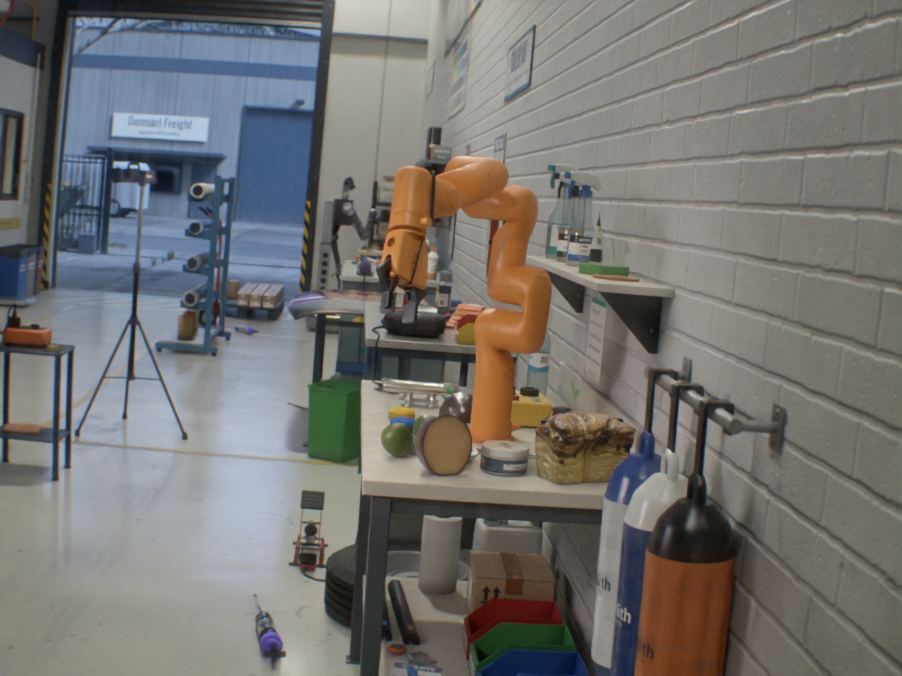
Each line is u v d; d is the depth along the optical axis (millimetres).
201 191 9715
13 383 7838
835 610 1518
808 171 1751
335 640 3864
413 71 14423
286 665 3603
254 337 11478
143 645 3616
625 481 2216
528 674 2632
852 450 1521
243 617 3984
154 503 5291
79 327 11047
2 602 3796
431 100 12490
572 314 3620
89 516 4959
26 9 13911
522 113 5109
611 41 3300
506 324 2776
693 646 1862
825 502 1595
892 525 1377
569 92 3948
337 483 6025
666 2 2688
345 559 4150
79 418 6947
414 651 3007
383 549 2385
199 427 7059
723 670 1947
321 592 4335
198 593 4171
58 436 5457
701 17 2386
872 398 1472
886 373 1436
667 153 2610
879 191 1489
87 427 6724
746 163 2054
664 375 2220
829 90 1677
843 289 1593
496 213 2758
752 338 1965
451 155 8169
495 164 2649
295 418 7630
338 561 4126
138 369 8954
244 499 5534
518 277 2761
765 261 1925
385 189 12814
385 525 2380
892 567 1363
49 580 4089
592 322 3298
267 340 11342
